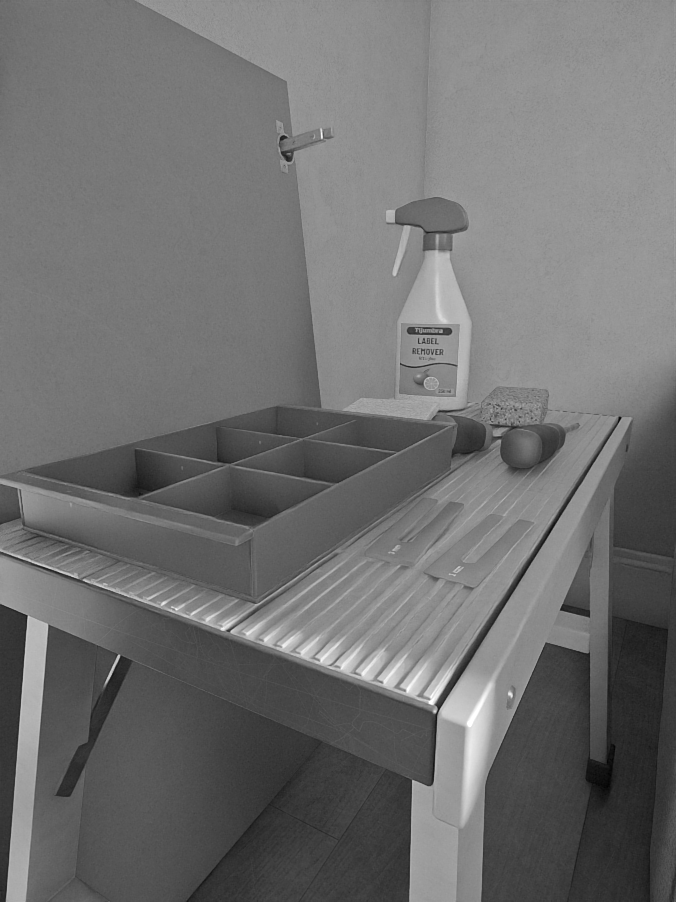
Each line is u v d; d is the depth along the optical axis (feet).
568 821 2.452
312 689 0.736
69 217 1.703
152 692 1.971
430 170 4.101
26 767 1.256
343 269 3.342
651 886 1.518
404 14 3.585
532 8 3.601
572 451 1.768
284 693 0.761
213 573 0.900
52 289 1.659
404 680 0.700
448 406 2.350
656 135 3.421
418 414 1.920
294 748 2.675
